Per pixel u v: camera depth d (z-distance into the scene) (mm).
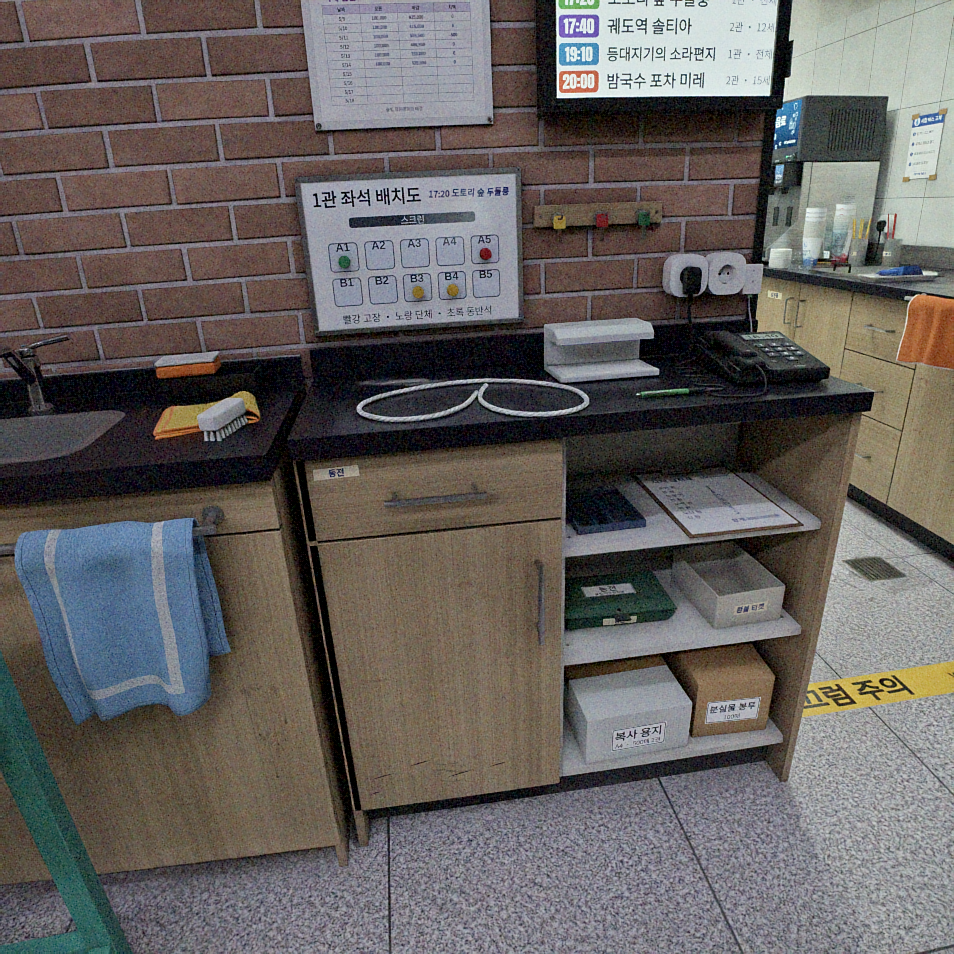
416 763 1248
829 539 1175
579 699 1357
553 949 1110
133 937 1152
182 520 877
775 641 1390
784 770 1399
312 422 1023
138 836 1152
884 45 3011
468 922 1162
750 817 1335
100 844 1149
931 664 1740
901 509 2356
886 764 1439
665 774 1444
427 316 1285
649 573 1435
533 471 1043
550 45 1083
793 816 1331
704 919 1144
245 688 1058
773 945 1093
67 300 1198
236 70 1095
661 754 1359
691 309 1365
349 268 1231
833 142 2994
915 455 2264
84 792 1099
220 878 1260
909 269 2401
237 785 1135
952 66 2653
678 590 1431
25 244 1152
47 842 907
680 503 1279
